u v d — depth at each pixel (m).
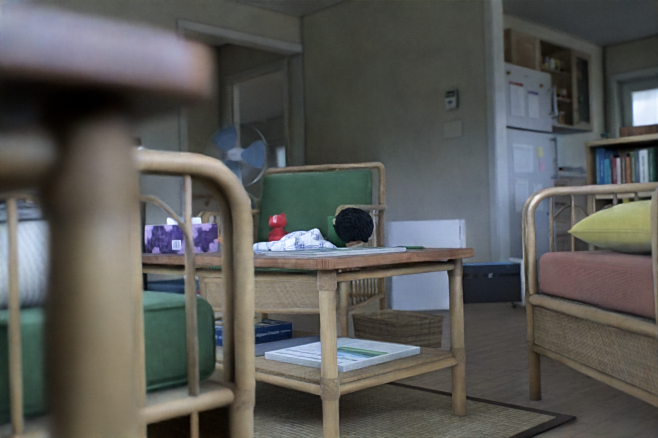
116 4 5.041
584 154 7.323
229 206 0.905
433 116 5.200
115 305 0.271
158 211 5.232
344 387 1.507
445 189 5.130
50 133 0.263
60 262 0.265
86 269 0.265
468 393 2.044
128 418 0.275
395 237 3.916
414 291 3.916
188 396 0.851
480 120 4.897
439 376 2.285
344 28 5.874
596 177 3.537
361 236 1.805
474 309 4.035
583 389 2.051
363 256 1.510
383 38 5.553
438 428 1.688
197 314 0.904
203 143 7.076
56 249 0.266
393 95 5.486
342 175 3.538
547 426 1.675
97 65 0.239
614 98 7.603
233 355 0.903
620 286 1.466
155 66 0.255
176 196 5.342
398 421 1.758
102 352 0.267
